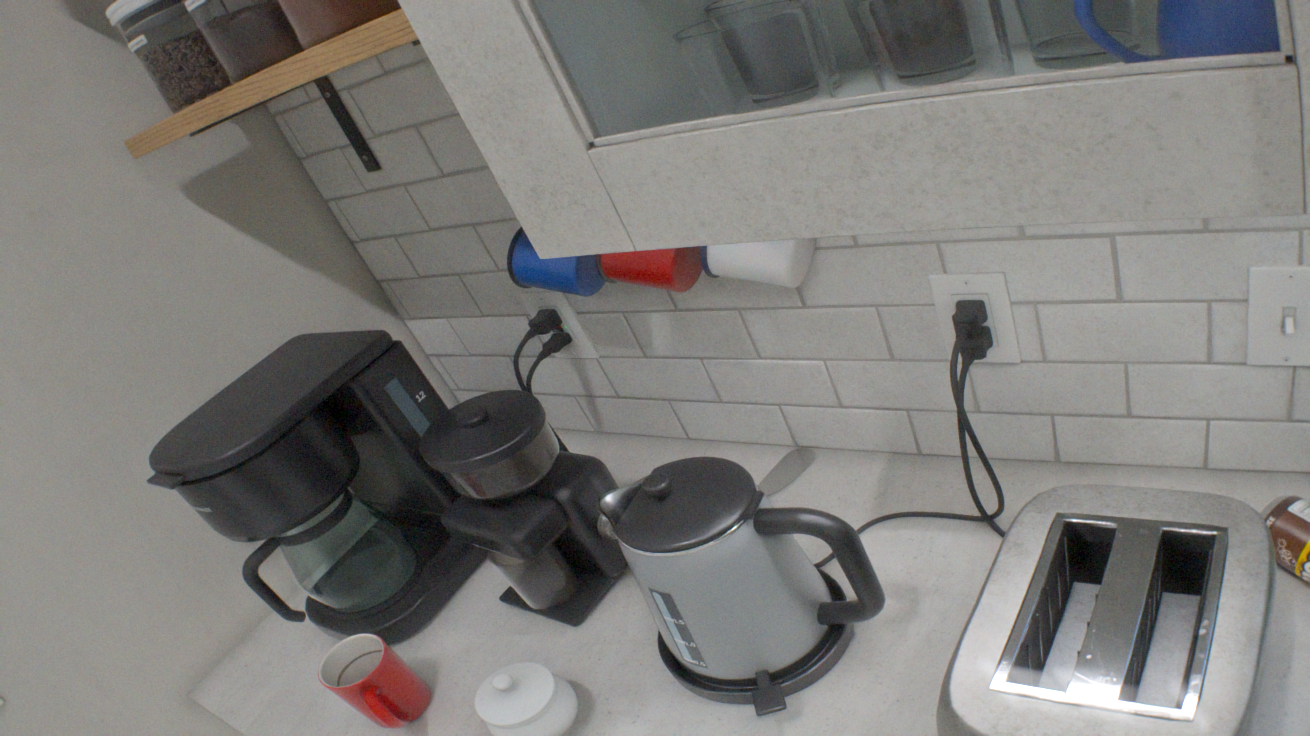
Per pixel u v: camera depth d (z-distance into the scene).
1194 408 0.700
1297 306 0.579
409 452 0.915
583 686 0.775
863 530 0.841
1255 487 0.693
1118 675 0.416
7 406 0.780
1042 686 0.502
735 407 1.009
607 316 1.002
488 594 0.946
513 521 0.794
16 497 0.784
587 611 0.858
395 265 1.135
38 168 0.798
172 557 0.933
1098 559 0.626
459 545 0.986
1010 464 0.853
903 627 0.716
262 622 1.025
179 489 0.779
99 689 0.839
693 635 0.669
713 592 0.635
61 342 0.830
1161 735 0.373
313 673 0.905
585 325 1.033
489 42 0.401
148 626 0.899
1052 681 0.502
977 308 0.724
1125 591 0.465
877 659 0.694
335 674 0.795
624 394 1.093
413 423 0.919
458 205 0.987
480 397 0.850
